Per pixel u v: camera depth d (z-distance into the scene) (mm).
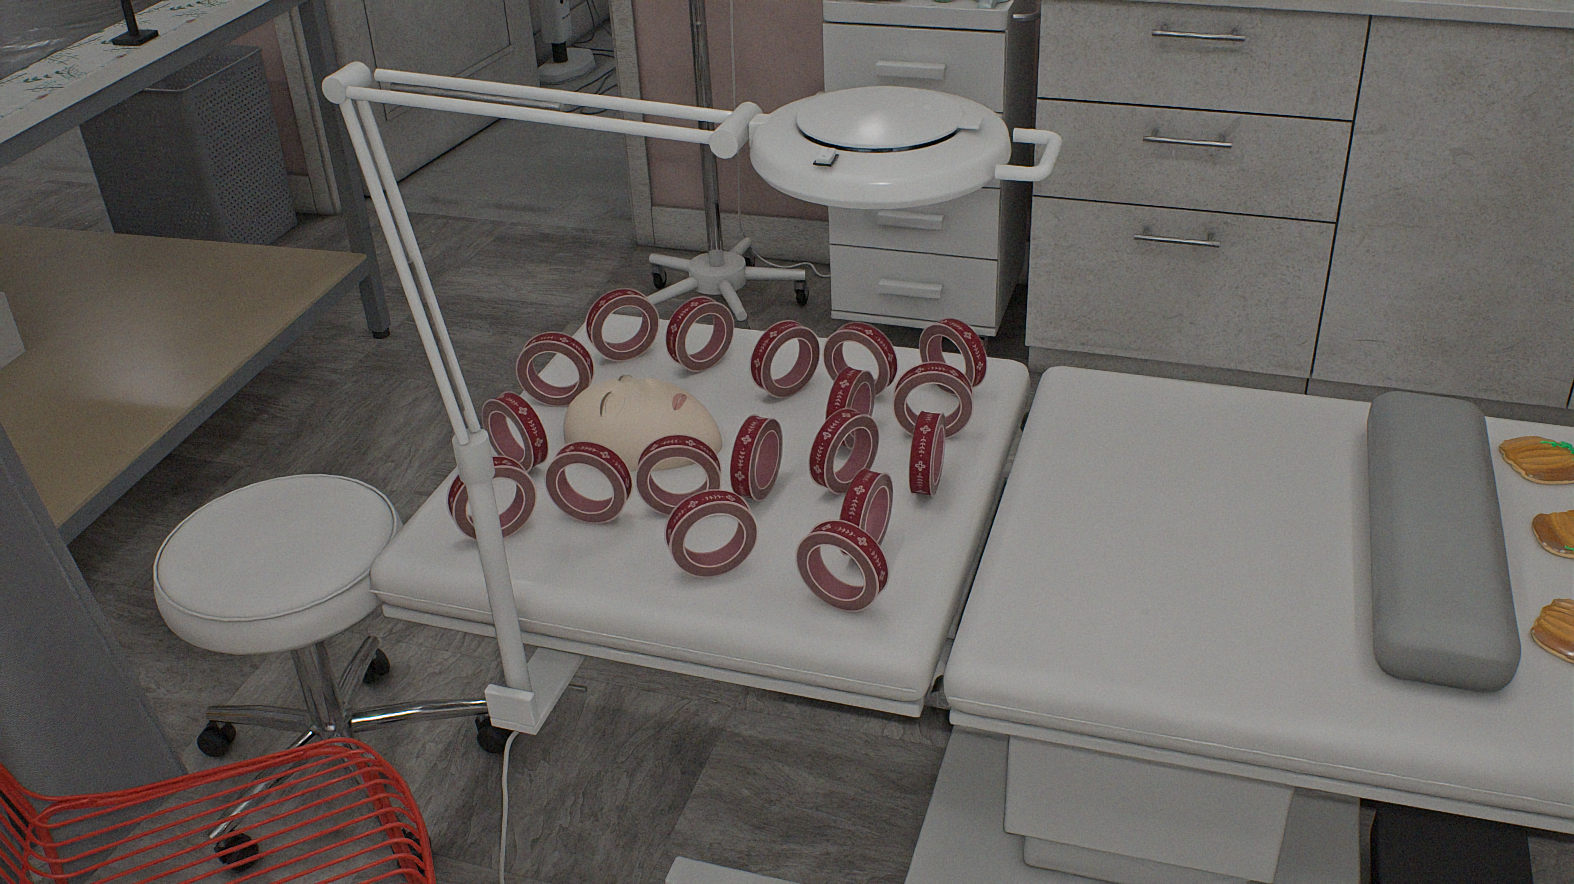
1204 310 2940
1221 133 2735
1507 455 1766
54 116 2360
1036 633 1541
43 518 1738
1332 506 1709
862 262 3172
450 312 3585
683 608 1603
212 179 3712
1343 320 2858
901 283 3153
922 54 2876
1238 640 1516
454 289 3693
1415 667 1424
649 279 3691
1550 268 2673
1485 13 2455
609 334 2150
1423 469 1626
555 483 1724
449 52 4420
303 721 2183
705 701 2366
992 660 1508
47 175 4535
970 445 1855
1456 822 1946
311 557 1945
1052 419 1899
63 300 3221
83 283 3292
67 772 1845
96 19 2705
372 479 2965
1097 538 1677
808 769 2227
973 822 2031
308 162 4057
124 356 2979
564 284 3688
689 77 3568
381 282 3434
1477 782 1365
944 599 1608
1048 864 1939
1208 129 2738
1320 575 1601
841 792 2184
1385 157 2661
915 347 3333
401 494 2914
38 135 2331
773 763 2241
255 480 2980
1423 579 1468
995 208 3006
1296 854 1953
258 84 3832
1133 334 3018
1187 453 1818
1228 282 2891
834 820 2137
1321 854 1950
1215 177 2784
